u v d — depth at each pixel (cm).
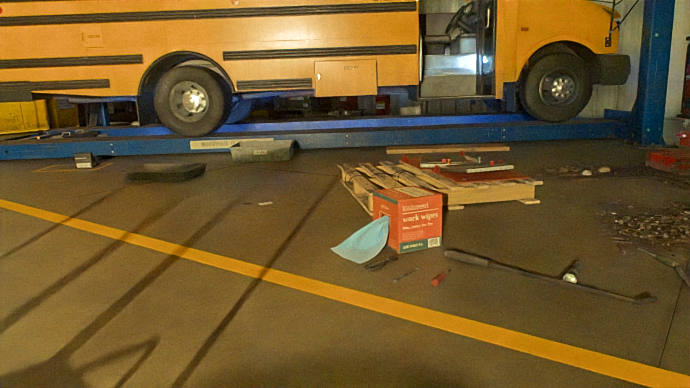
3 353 152.3
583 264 205.6
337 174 421.6
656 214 272.2
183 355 147.5
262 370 138.3
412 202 224.0
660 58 487.3
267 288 193.3
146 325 166.9
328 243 244.0
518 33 557.3
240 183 398.7
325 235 256.7
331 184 382.0
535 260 211.9
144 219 300.8
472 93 599.7
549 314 164.2
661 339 146.6
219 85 558.2
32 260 235.2
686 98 659.4
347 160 492.9
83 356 148.9
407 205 223.3
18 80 549.5
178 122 563.1
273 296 185.8
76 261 231.6
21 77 548.8
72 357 148.6
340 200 330.2
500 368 135.1
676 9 750.5
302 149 584.6
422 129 565.1
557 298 175.6
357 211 301.1
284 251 234.8
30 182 437.1
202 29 539.8
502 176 317.5
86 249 248.4
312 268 212.2
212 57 545.8
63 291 197.6
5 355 151.1
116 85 551.2
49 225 295.2
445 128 566.7
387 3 534.8
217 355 146.8
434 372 134.4
